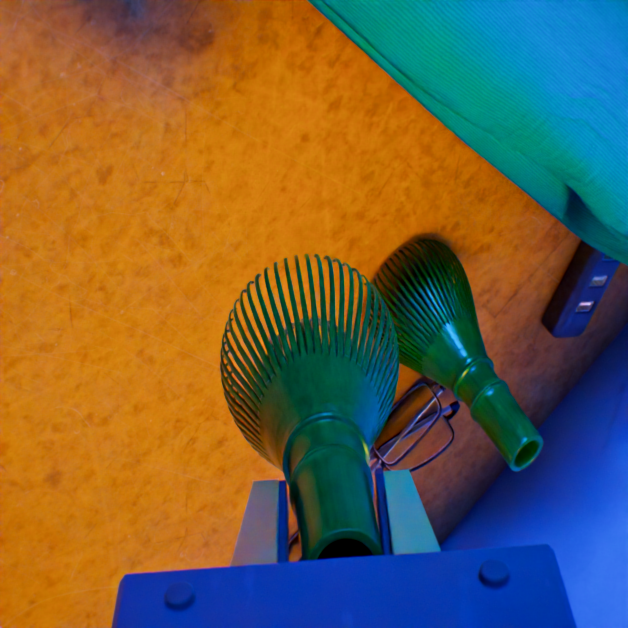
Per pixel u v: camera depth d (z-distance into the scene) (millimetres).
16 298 475
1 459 524
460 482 765
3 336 483
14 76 416
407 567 227
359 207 555
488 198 605
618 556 735
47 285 480
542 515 773
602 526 746
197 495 619
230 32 455
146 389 549
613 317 747
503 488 795
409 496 282
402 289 577
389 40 452
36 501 553
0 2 397
